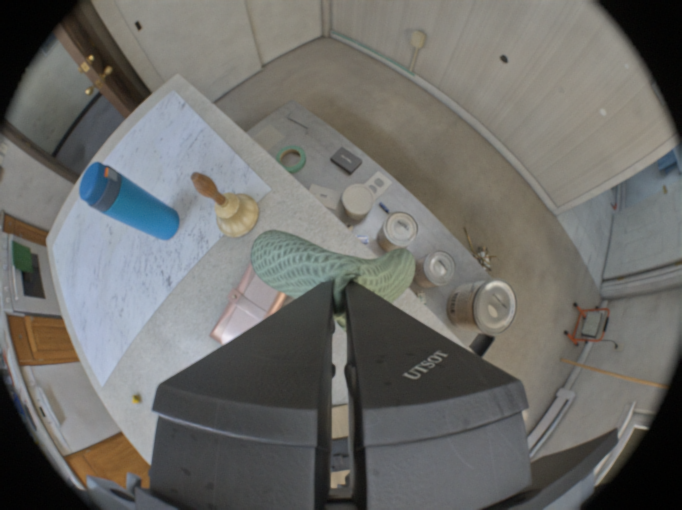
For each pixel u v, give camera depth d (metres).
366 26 1.421
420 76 1.539
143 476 0.680
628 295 0.945
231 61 1.355
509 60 0.890
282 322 0.061
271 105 1.550
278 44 1.543
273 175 0.440
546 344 1.227
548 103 0.891
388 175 0.894
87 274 0.391
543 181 1.331
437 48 1.209
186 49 0.997
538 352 1.217
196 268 0.403
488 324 0.606
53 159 0.932
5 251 0.461
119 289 0.389
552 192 1.313
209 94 1.466
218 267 0.404
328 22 1.576
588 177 0.946
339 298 0.106
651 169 0.901
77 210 0.426
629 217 1.146
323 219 0.423
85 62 0.388
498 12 0.662
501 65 0.964
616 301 1.084
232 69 1.426
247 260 0.408
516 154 1.396
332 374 0.083
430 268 0.706
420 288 0.812
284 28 1.422
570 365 1.179
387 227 0.724
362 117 1.530
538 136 1.127
